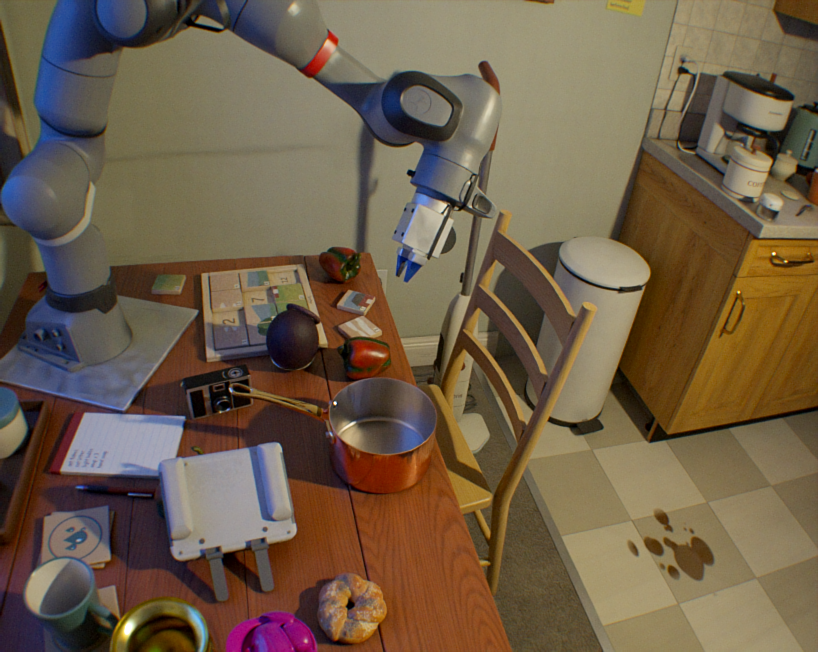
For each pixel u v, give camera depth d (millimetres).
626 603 1612
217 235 1831
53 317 1006
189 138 1632
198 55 1506
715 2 1753
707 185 1717
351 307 1276
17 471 844
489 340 2360
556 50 1749
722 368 1893
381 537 858
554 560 1712
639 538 1797
